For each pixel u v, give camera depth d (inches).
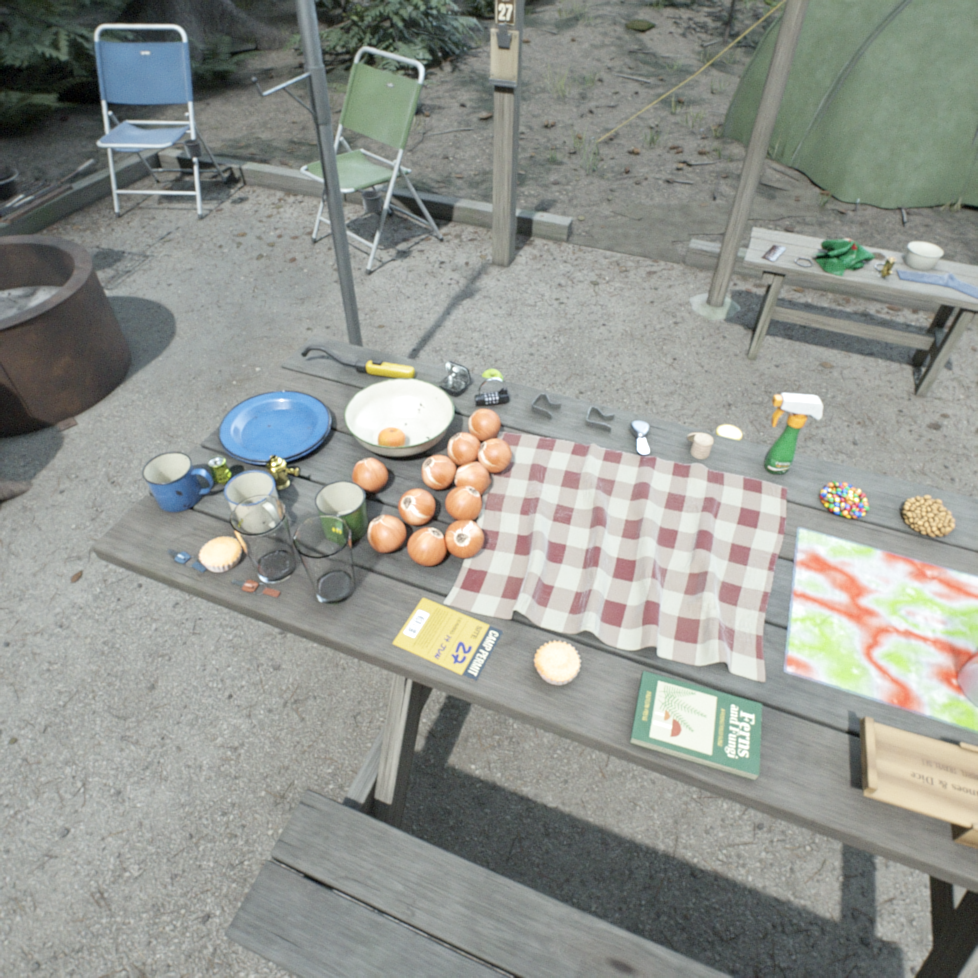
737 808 63.59
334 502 49.26
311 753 66.97
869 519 50.21
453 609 44.21
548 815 63.03
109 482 93.60
